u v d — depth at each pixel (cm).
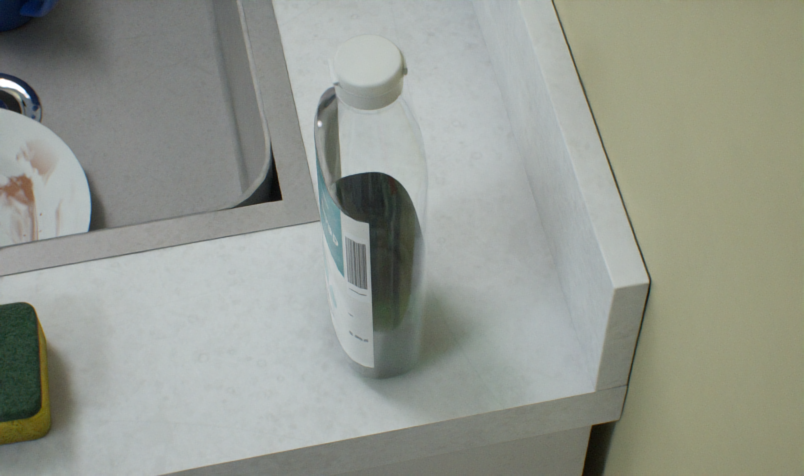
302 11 99.0
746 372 64.7
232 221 90.2
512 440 87.1
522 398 84.2
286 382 84.7
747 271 62.4
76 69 120.5
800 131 54.4
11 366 81.6
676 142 68.7
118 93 119.2
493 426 85.2
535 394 84.3
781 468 62.5
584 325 83.8
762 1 55.8
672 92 68.0
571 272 84.7
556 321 86.8
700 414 72.3
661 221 73.1
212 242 89.6
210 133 117.2
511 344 86.0
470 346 85.9
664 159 70.9
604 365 82.2
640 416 83.4
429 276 88.4
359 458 85.0
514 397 84.2
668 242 72.6
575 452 90.0
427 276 88.4
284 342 86.1
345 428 83.2
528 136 89.6
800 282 56.9
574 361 85.4
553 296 87.6
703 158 65.4
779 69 55.3
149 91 119.3
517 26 87.4
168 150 116.3
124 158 115.9
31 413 80.5
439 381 84.7
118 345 86.0
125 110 118.3
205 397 84.2
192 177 115.0
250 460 82.6
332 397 84.2
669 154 70.0
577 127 81.4
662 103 69.8
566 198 82.8
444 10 99.1
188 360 85.4
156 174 115.1
